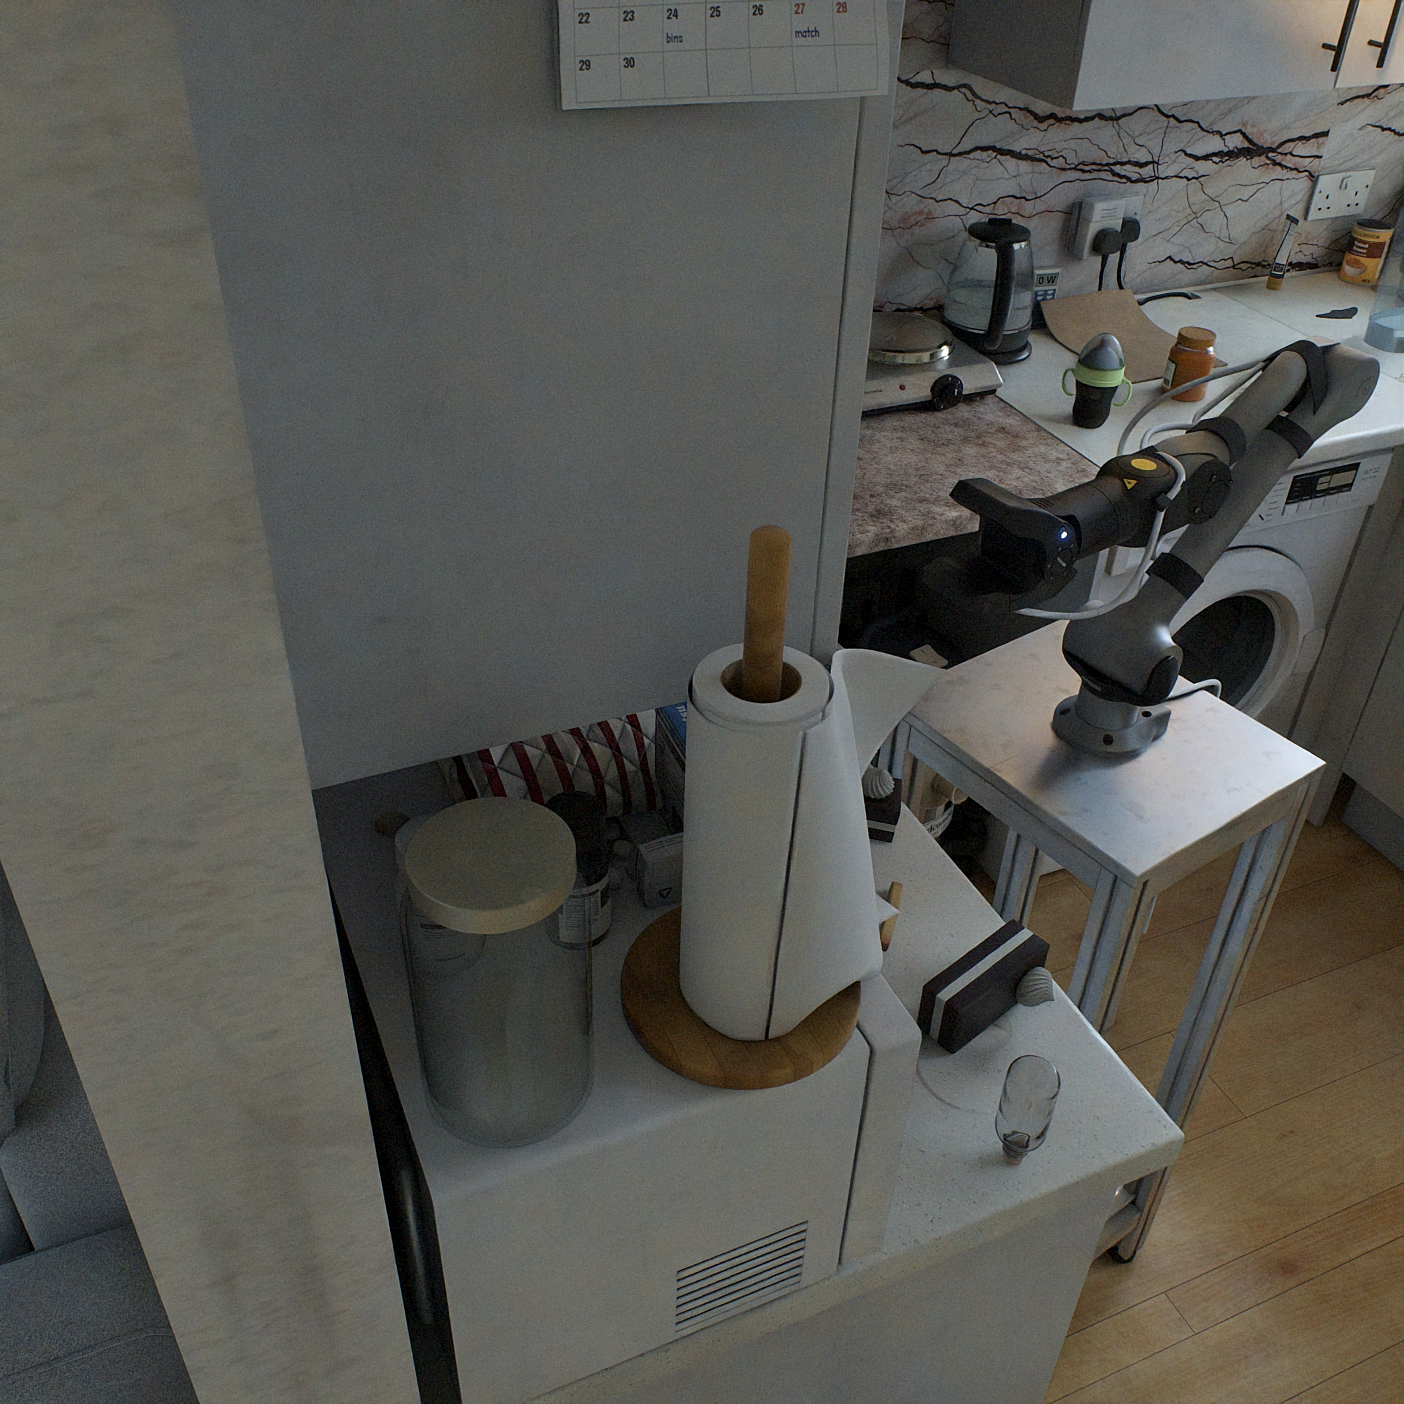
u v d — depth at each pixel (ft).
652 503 2.331
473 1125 2.567
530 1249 2.643
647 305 2.124
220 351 1.293
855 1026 2.770
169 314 1.256
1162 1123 3.627
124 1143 1.805
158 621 1.418
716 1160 2.738
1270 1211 6.833
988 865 8.691
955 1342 3.888
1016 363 7.759
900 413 7.185
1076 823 4.529
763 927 2.518
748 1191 2.852
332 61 1.755
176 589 1.407
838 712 2.578
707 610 2.510
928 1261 3.392
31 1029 4.390
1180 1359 6.206
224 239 1.820
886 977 4.010
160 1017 1.712
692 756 2.399
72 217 1.180
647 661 2.519
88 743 1.462
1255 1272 6.564
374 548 2.163
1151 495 4.179
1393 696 8.380
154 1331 4.205
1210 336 7.255
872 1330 3.623
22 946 4.649
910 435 6.975
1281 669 8.234
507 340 2.061
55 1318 4.160
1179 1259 6.606
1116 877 4.435
